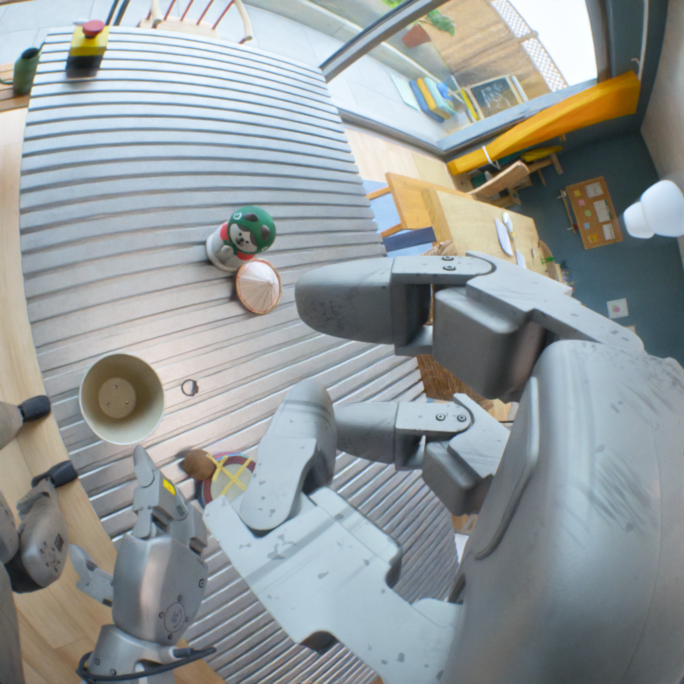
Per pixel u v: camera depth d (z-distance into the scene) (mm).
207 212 474
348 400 622
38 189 296
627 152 2695
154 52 410
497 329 63
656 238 2780
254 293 493
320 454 79
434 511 775
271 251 553
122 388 357
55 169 314
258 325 514
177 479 398
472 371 74
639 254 3025
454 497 98
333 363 626
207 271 465
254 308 504
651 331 3114
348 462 615
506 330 63
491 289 71
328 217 664
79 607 674
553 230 3831
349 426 123
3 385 704
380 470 669
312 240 618
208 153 483
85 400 292
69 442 300
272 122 589
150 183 411
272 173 574
